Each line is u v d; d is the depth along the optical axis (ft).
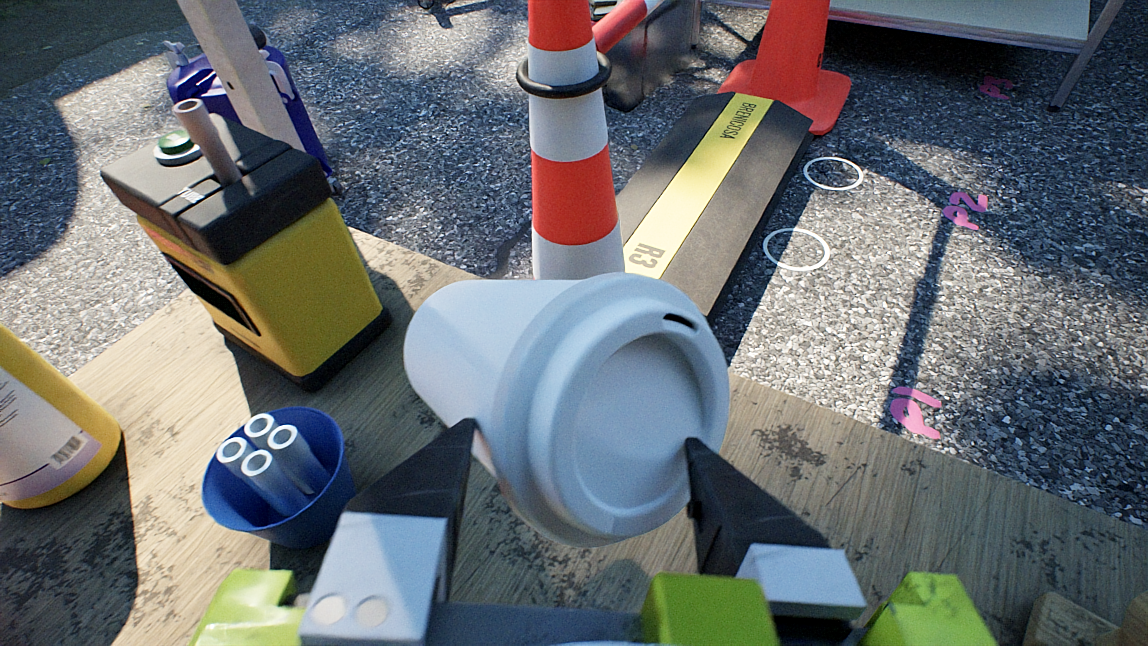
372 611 0.379
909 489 1.163
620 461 0.620
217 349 1.508
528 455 0.584
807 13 5.885
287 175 1.126
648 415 0.646
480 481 1.226
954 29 6.338
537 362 0.575
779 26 6.063
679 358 0.673
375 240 1.755
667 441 0.663
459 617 0.396
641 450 0.639
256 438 1.038
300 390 1.407
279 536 1.057
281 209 1.137
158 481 1.271
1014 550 1.078
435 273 1.647
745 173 5.330
